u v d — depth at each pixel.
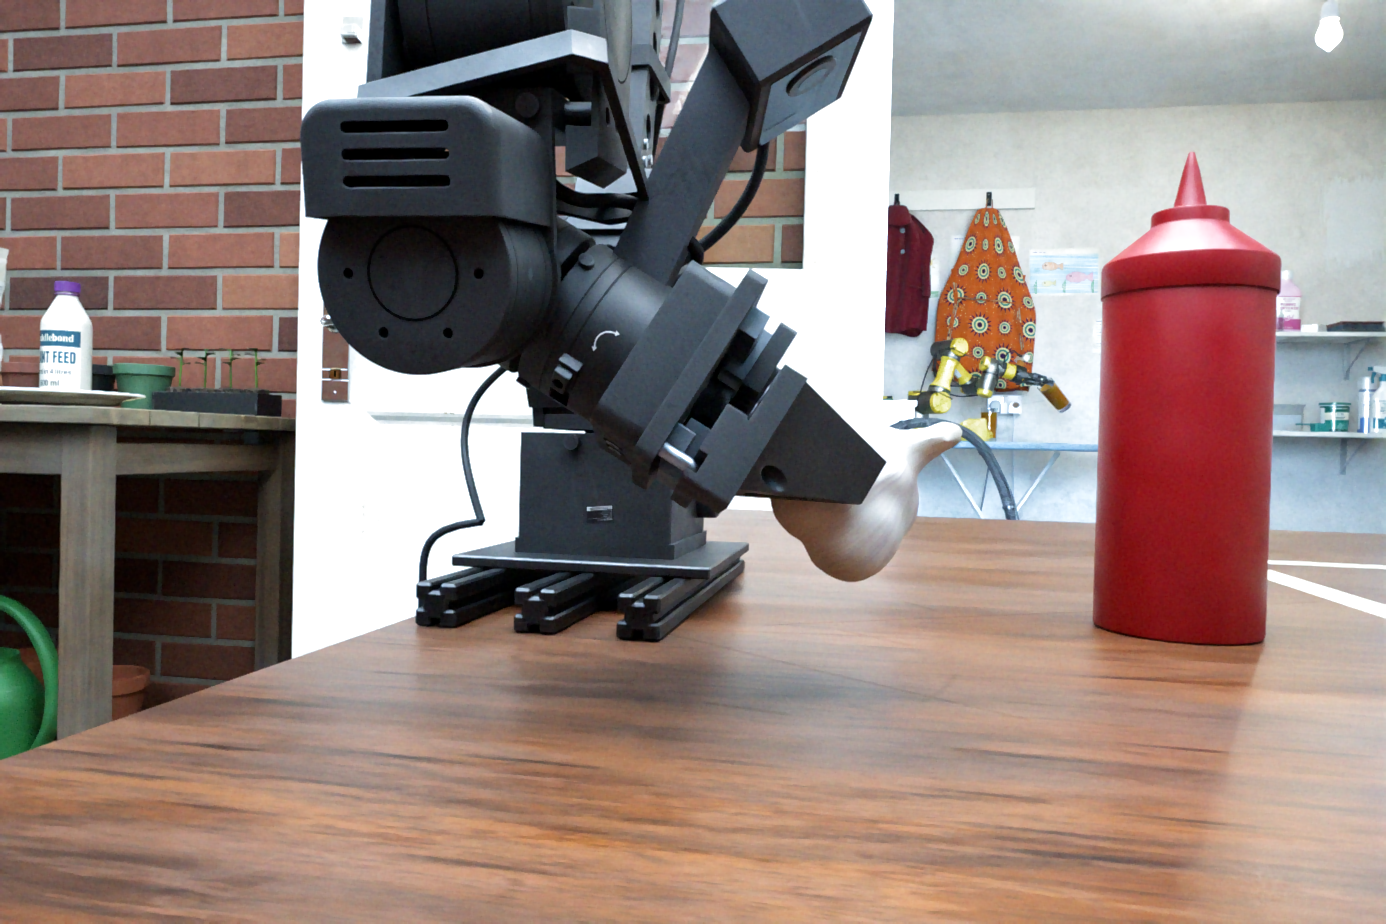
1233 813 0.235
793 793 0.241
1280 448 4.090
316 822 0.216
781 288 1.470
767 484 0.288
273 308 1.727
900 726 0.303
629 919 0.175
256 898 0.180
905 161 4.352
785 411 0.280
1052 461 4.019
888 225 4.243
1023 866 0.202
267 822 0.215
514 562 0.499
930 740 0.289
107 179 1.782
